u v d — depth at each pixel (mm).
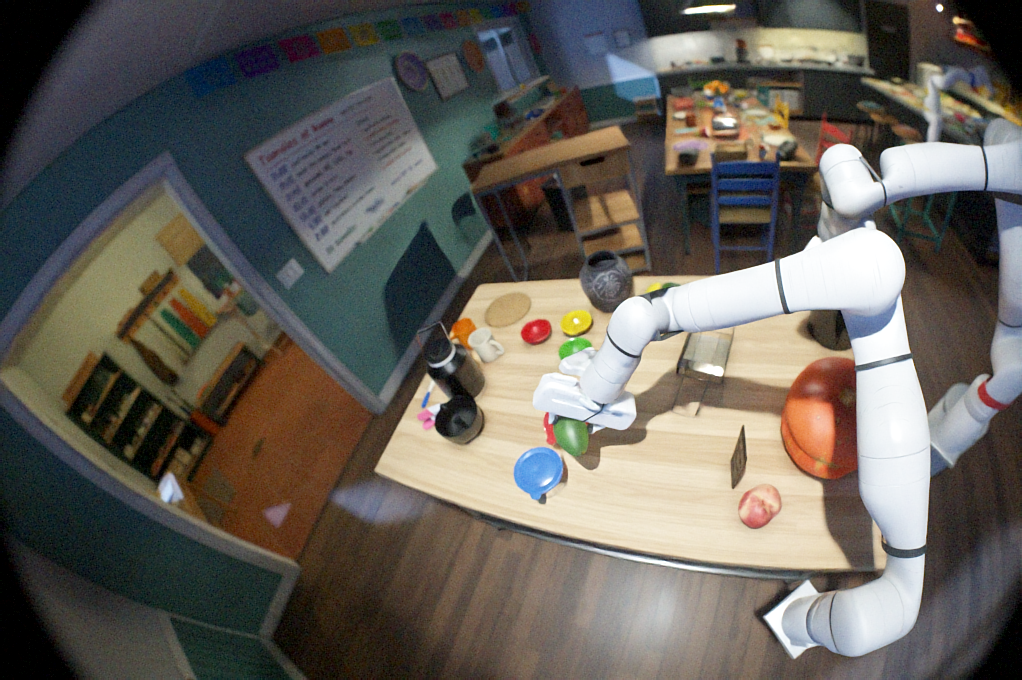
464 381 1029
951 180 196
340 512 2023
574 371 623
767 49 3265
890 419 233
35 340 1351
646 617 1144
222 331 3623
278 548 1961
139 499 976
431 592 1506
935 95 878
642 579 1260
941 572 617
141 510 972
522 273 3064
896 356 246
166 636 767
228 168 1360
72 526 611
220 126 1249
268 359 4041
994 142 130
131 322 2495
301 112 1680
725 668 877
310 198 1861
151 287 2597
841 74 2675
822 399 520
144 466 2539
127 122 773
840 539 480
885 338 265
